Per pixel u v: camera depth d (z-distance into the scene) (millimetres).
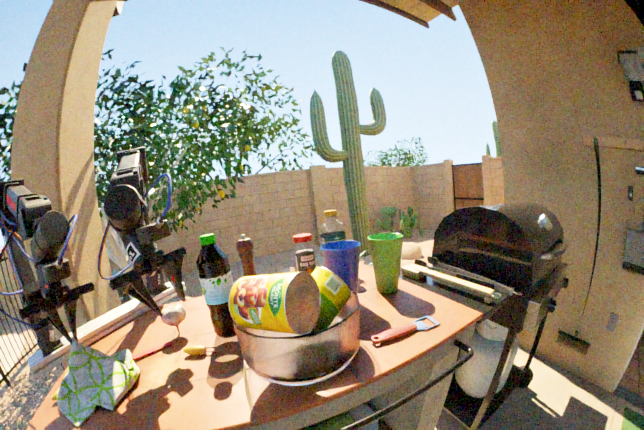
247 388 295
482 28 764
